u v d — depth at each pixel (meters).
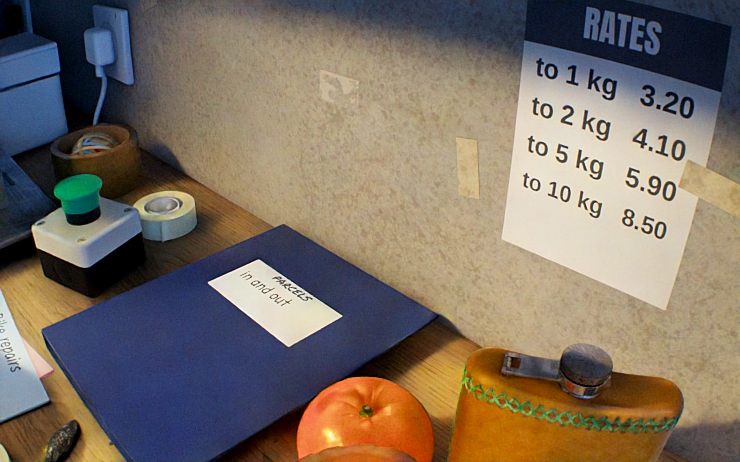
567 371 0.225
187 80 0.552
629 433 0.226
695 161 0.256
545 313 0.352
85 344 0.360
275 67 0.452
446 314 0.414
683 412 0.301
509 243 0.354
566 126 0.300
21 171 0.554
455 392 0.364
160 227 0.498
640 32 0.254
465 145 0.352
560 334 0.349
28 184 0.529
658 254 0.286
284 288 0.420
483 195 0.356
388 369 0.381
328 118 0.430
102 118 0.739
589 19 0.270
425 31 0.343
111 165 0.553
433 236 0.397
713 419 0.288
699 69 0.239
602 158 0.292
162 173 0.620
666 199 0.273
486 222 0.361
